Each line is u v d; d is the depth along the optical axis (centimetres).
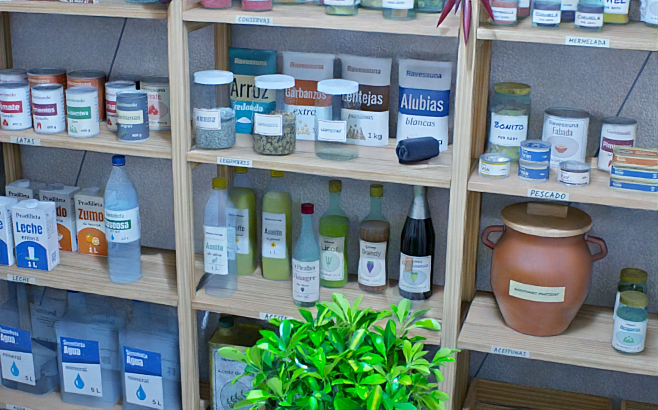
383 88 224.4
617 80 218.0
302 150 223.8
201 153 220.1
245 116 235.7
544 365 245.1
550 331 216.0
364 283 237.3
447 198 238.8
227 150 222.7
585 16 189.8
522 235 209.9
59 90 233.1
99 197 253.0
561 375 244.6
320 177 246.9
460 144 200.9
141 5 218.7
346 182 245.3
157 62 250.2
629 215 226.8
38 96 231.4
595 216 229.3
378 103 225.1
